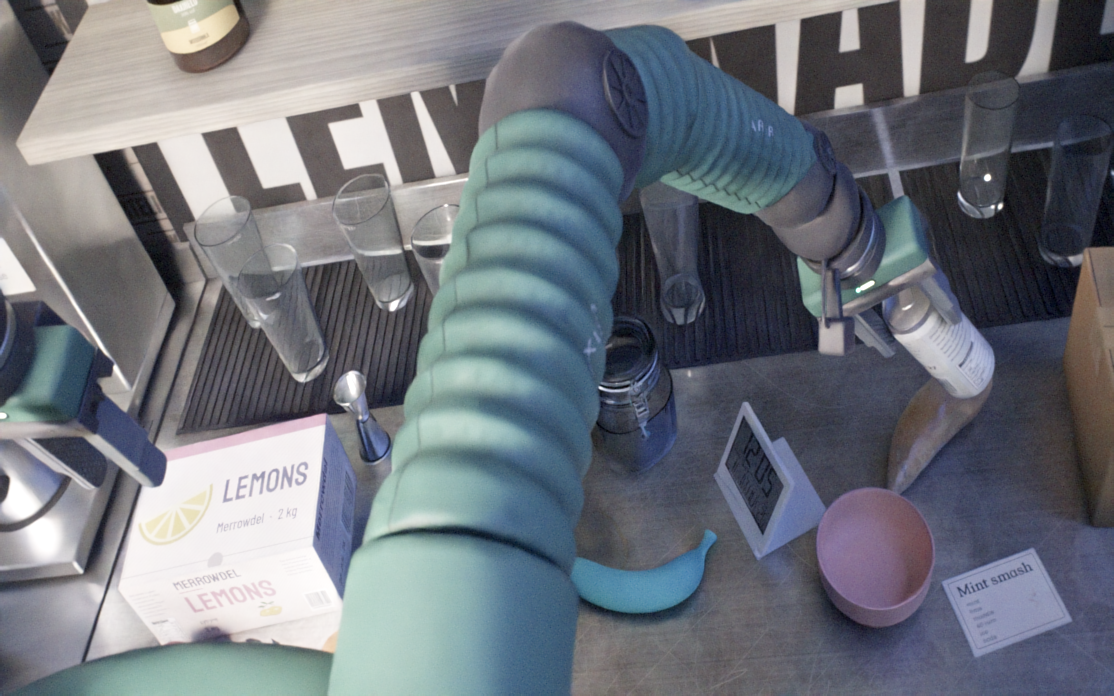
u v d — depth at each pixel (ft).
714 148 2.082
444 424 1.308
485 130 1.697
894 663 3.285
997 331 3.950
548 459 1.315
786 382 4.029
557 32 1.666
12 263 4.173
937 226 4.323
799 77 4.370
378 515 1.283
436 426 1.313
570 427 1.372
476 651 1.146
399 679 1.134
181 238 5.072
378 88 3.536
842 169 2.567
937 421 3.592
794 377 4.034
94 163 4.521
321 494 3.773
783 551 3.603
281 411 4.523
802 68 4.342
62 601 4.183
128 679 1.892
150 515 3.855
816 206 2.514
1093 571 3.318
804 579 3.523
